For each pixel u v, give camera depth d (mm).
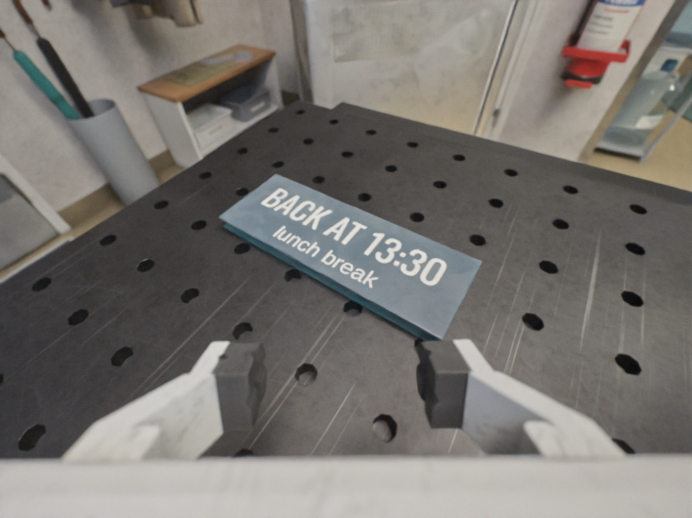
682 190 279
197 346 194
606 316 198
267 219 248
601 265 224
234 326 202
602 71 1220
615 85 1334
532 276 220
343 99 963
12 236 1363
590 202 268
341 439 159
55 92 1194
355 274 211
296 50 1493
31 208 1381
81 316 217
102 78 1428
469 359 84
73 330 203
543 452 55
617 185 286
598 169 303
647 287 211
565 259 229
